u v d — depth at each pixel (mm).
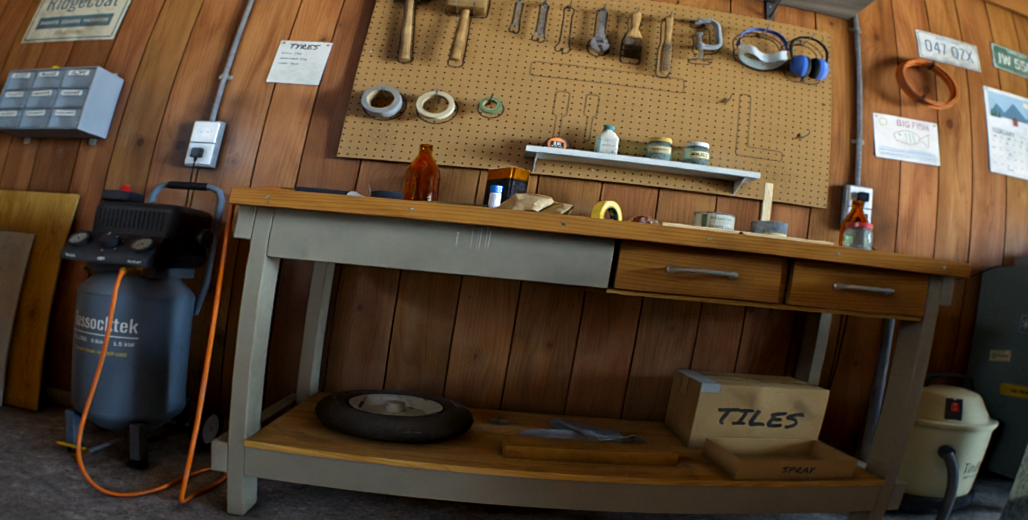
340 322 1739
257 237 1166
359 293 1741
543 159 1730
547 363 1755
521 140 1729
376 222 1173
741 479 1193
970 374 1747
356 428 1259
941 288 1208
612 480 1179
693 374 1601
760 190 1748
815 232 1780
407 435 1263
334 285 1739
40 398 1708
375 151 1717
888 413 1261
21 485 1043
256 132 1733
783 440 1401
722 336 1770
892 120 1789
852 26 1790
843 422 1781
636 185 1764
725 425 1456
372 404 1484
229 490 1162
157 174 1723
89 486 1140
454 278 1748
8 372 1597
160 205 1383
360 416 1280
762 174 1749
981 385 1679
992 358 1655
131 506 1091
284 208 1168
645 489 1186
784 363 1776
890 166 1789
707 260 1189
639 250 1185
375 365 1741
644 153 1739
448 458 1214
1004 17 1813
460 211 1128
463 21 1674
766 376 1669
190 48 1727
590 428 1558
